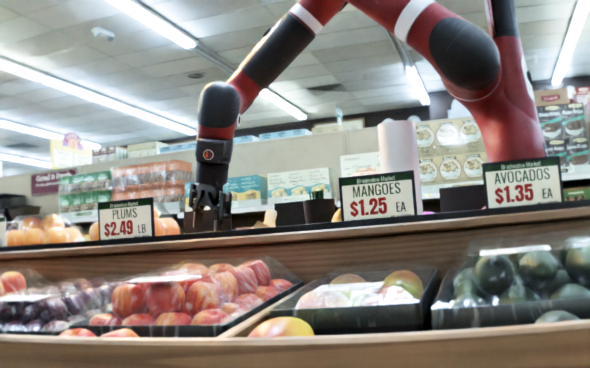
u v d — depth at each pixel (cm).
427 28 119.5
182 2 660.7
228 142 141.0
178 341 75.7
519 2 710.2
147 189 486.8
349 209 125.0
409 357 67.3
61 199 509.2
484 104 134.8
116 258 139.3
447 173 414.5
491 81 123.5
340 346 69.5
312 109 1215.7
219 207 142.7
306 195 441.3
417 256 120.0
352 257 123.7
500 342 64.5
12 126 1101.7
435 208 453.3
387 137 142.3
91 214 497.0
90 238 158.3
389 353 67.9
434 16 119.3
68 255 141.9
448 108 1118.4
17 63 788.0
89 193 501.0
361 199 124.5
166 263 135.5
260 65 149.9
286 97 1110.4
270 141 494.1
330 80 1018.6
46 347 81.2
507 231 115.4
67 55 788.9
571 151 394.8
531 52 911.2
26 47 740.1
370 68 961.8
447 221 117.4
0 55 756.1
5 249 149.4
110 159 551.0
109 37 719.1
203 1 663.2
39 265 145.8
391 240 121.8
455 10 732.9
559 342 62.7
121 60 834.4
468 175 410.3
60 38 725.7
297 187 444.1
